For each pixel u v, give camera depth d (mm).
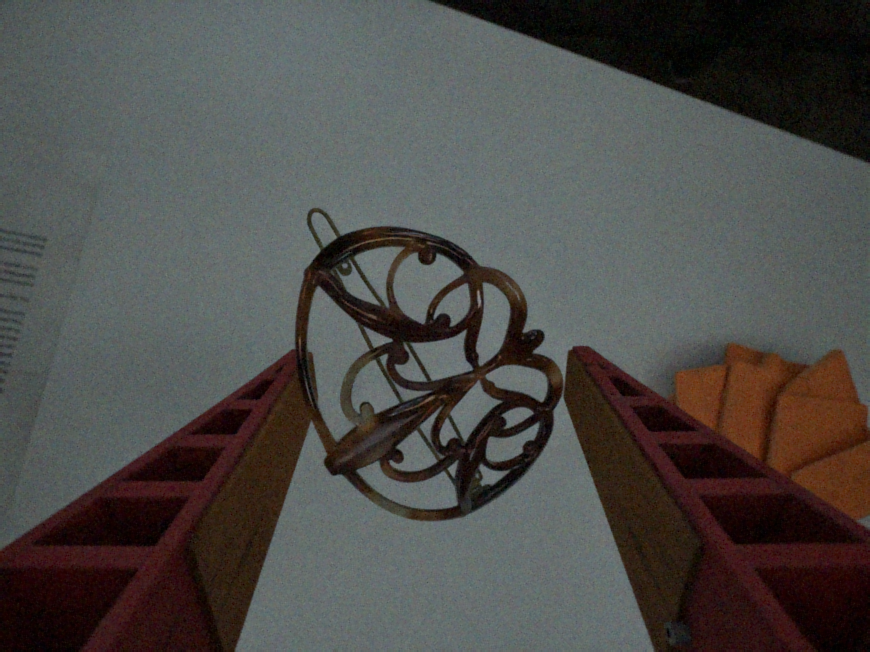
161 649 54
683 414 85
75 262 318
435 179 396
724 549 56
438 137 401
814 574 54
